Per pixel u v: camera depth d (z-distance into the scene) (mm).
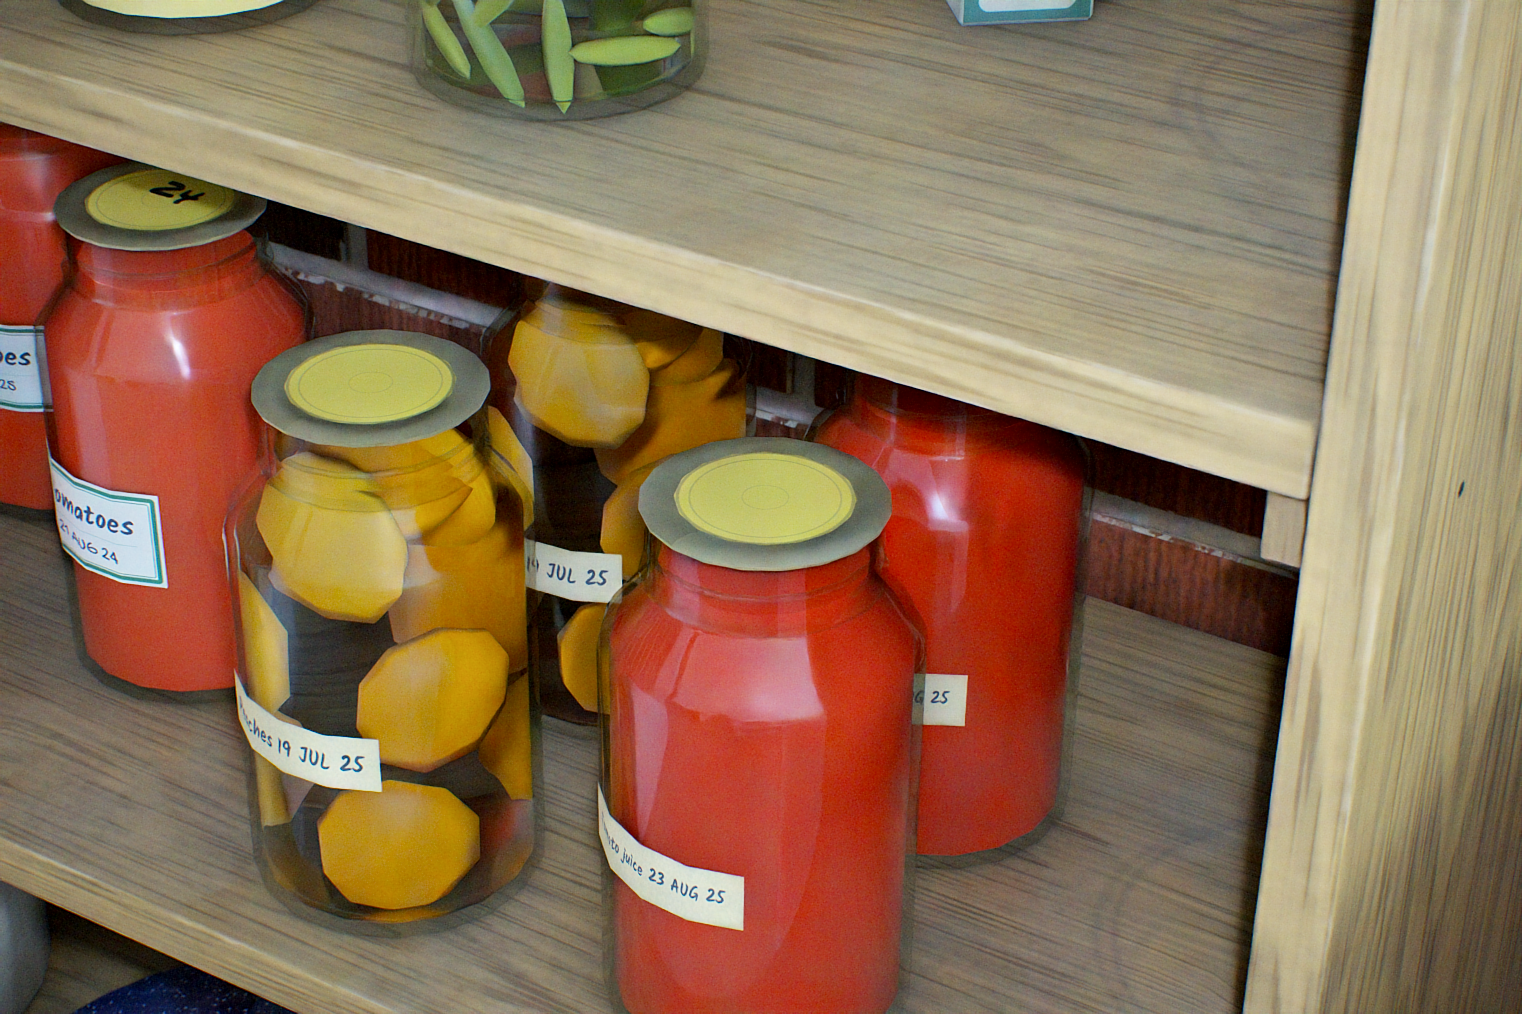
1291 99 746
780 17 791
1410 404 581
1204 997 864
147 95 738
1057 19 790
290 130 720
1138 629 1037
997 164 708
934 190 694
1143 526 1044
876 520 768
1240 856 923
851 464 793
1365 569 603
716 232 673
